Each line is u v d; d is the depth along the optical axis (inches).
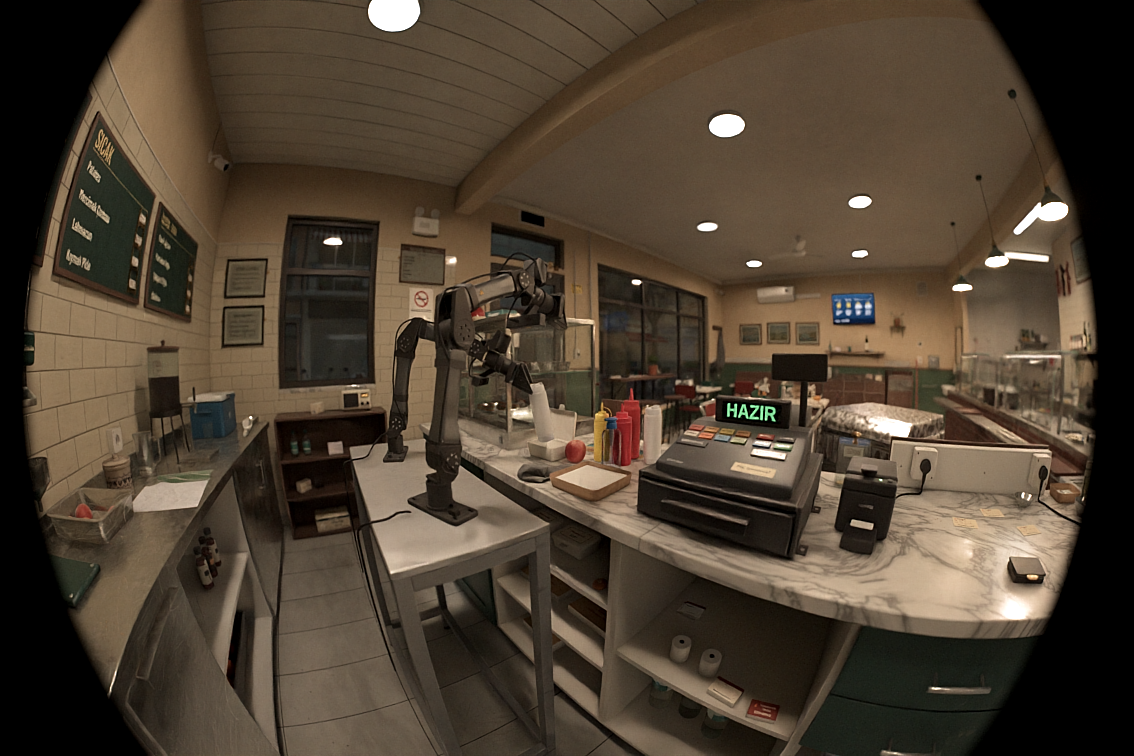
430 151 92.26
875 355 178.59
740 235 164.86
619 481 36.18
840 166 77.19
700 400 258.70
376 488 31.35
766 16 29.31
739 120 70.60
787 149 79.15
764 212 130.33
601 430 46.89
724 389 289.10
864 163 69.42
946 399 91.24
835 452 62.27
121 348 19.09
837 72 40.51
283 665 32.26
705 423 34.02
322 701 29.08
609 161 105.08
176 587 11.02
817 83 47.20
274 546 54.96
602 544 45.23
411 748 26.68
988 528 9.33
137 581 6.64
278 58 35.13
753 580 18.15
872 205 93.02
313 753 19.02
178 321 42.02
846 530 18.60
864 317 182.27
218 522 34.13
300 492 80.70
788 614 30.09
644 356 208.95
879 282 170.88
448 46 50.50
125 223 15.09
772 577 17.71
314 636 42.60
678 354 239.43
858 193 88.91
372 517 24.93
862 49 29.83
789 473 21.87
